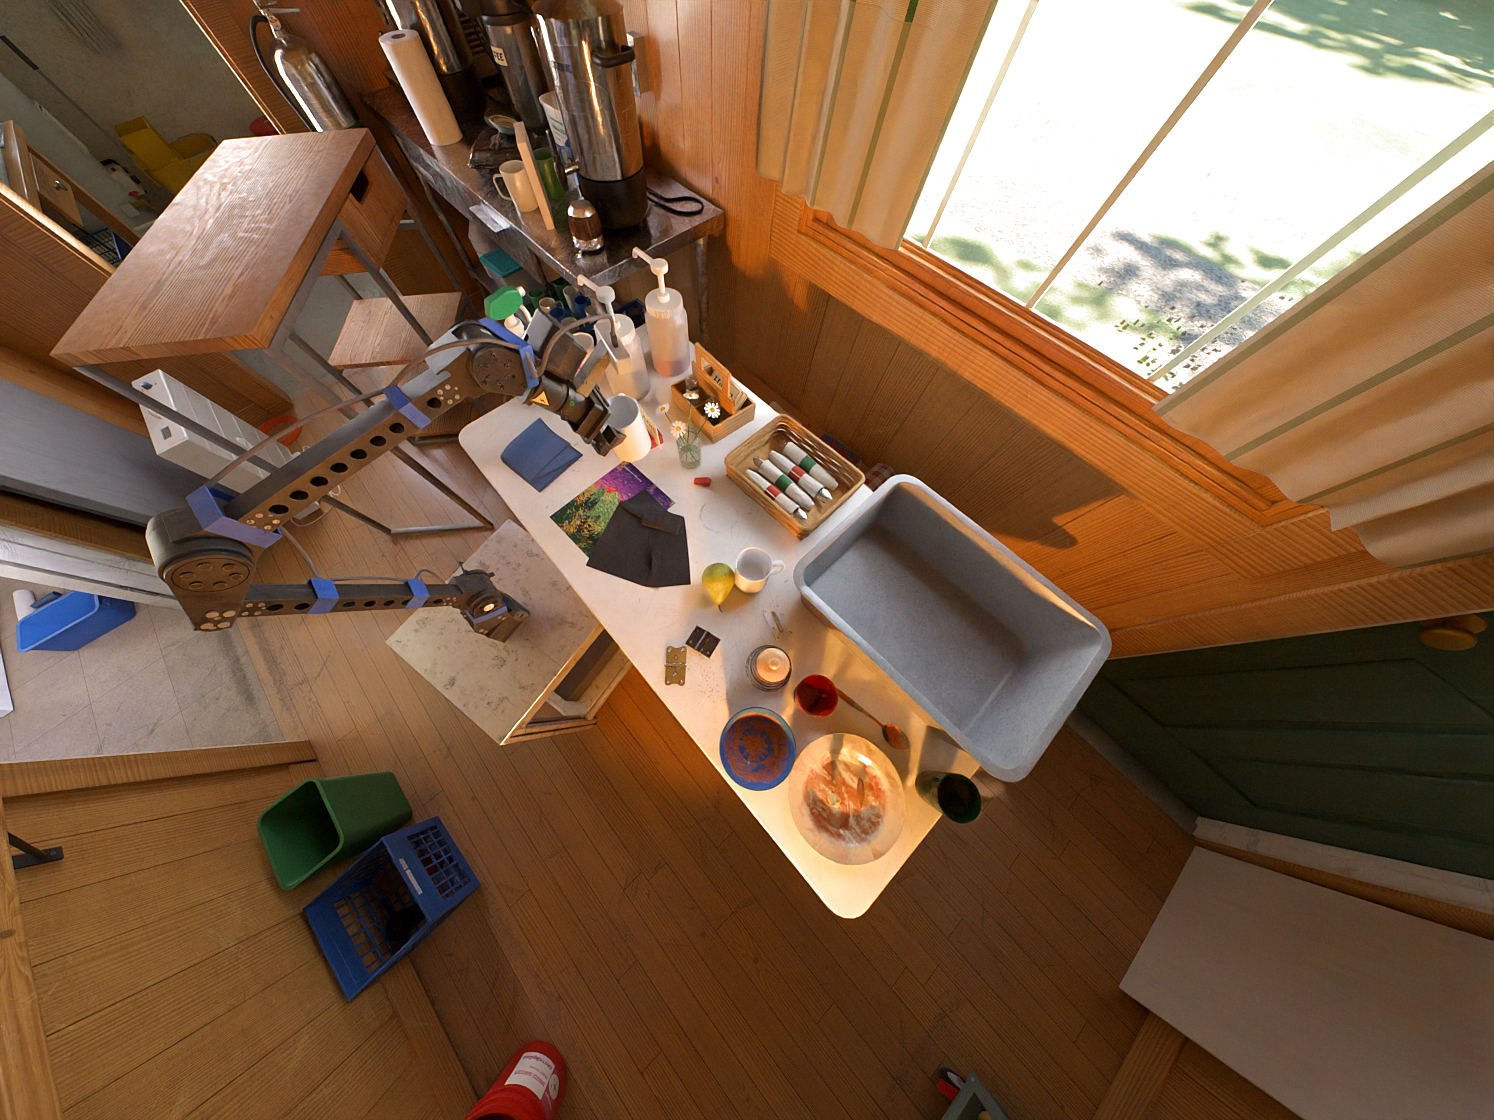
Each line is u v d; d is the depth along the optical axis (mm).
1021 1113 1053
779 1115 1052
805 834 670
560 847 1288
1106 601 1022
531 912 1221
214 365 1684
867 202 784
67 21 1836
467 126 1332
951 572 850
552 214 1122
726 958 1183
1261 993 947
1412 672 697
